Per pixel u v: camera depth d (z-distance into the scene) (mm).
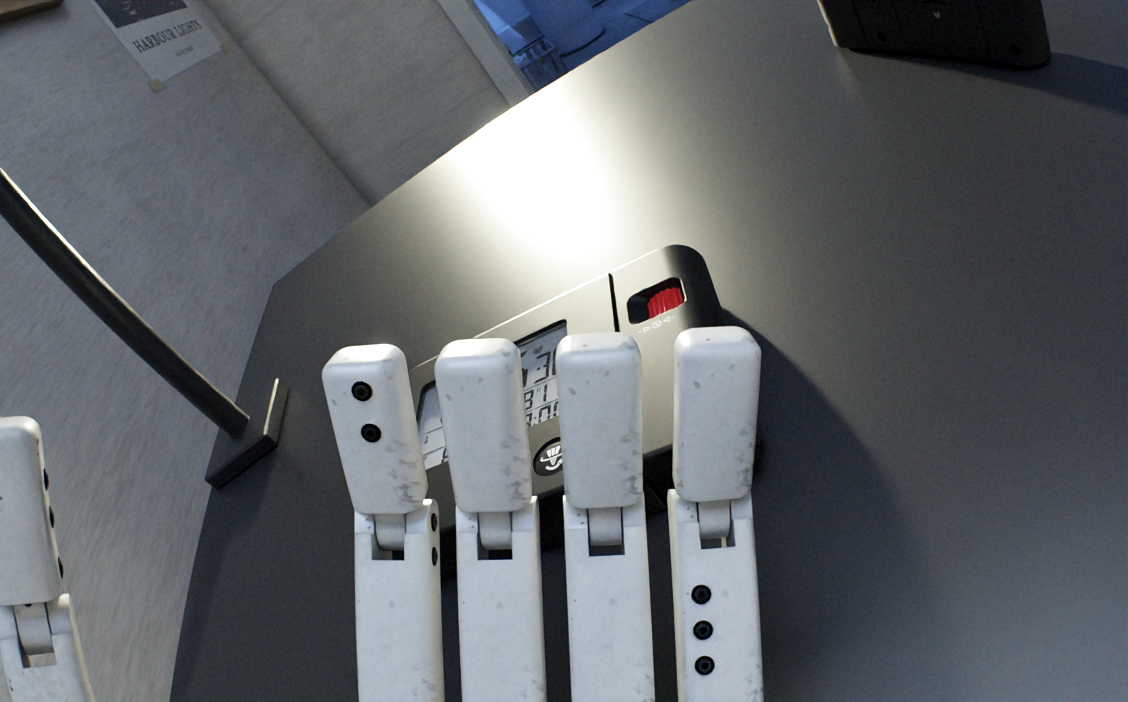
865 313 202
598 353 103
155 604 463
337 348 406
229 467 360
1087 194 177
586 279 304
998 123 225
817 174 266
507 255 364
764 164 293
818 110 301
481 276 363
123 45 822
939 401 166
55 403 464
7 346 434
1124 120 185
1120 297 148
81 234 588
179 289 725
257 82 1305
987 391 159
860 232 228
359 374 104
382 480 111
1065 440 136
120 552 457
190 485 584
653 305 225
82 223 596
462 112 1541
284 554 282
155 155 798
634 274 238
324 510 289
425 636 110
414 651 109
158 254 713
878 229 224
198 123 963
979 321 174
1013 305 170
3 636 73
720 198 292
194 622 285
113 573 439
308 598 251
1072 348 150
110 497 478
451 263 398
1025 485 136
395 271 441
